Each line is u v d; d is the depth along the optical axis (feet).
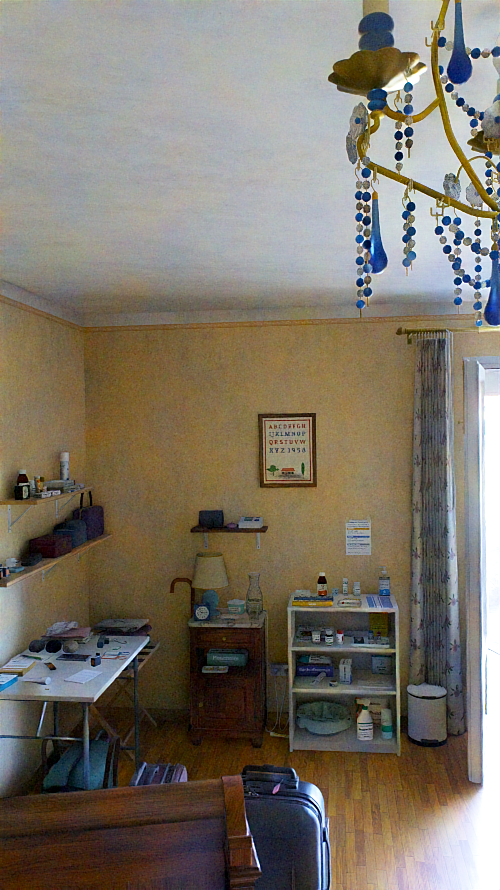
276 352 14.344
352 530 14.229
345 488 14.232
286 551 14.401
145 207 7.735
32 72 4.796
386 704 13.847
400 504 14.107
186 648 14.693
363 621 14.162
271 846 7.689
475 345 13.870
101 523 14.268
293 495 14.361
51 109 5.351
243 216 8.120
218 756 13.104
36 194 7.255
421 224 8.558
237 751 13.295
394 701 13.483
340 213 8.066
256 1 4.040
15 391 11.668
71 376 14.123
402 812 11.101
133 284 11.790
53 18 4.174
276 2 4.053
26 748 11.891
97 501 14.861
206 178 6.873
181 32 4.343
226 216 8.110
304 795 8.015
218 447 14.527
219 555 13.979
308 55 4.635
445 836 10.433
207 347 14.512
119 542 14.821
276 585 14.440
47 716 12.753
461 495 13.960
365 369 14.136
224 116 5.518
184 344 14.569
